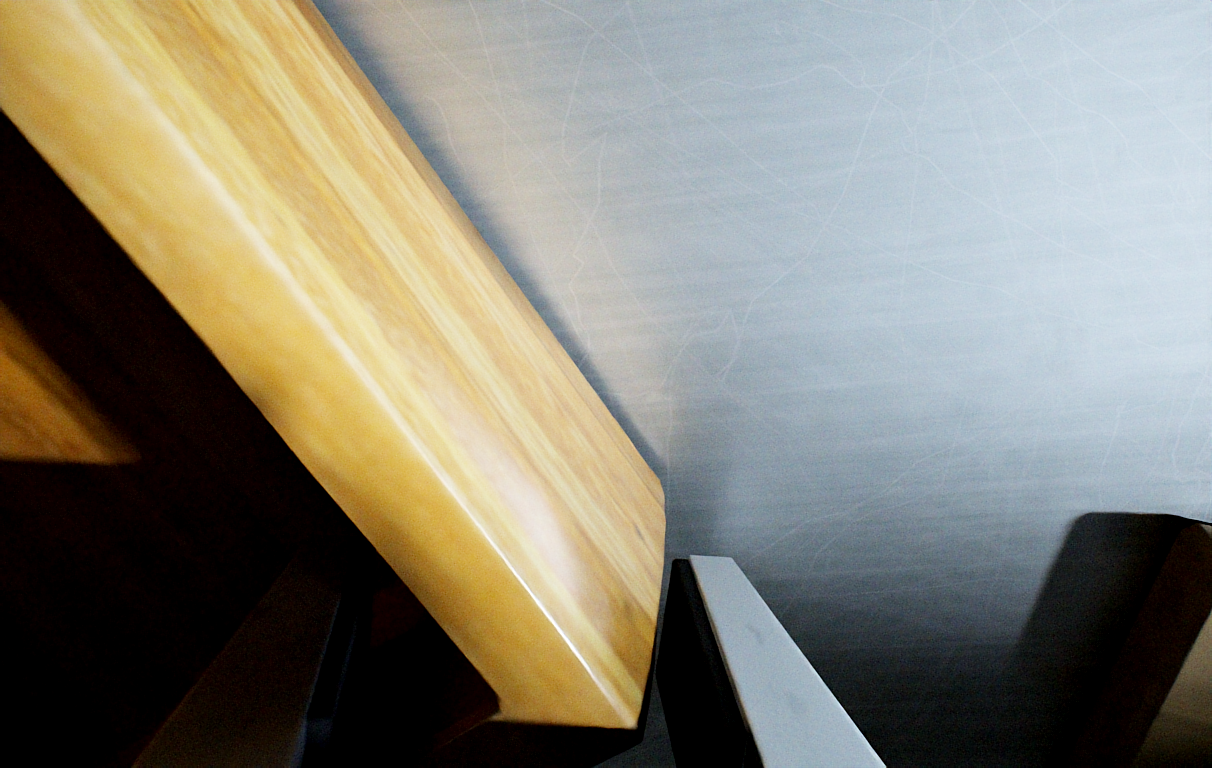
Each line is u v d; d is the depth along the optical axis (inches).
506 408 4.14
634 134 4.96
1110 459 5.33
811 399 5.36
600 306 5.28
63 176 3.14
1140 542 5.48
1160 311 5.05
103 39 3.02
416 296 3.96
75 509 5.47
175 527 5.47
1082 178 4.86
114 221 3.17
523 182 5.09
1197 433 5.24
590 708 3.66
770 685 3.96
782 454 5.48
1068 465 5.36
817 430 5.41
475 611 3.56
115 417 5.26
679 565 4.84
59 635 5.76
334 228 3.65
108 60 3.01
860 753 3.65
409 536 3.48
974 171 4.89
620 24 4.79
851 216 5.01
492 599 3.54
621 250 5.16
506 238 5.19
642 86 4.88
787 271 5.13
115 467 5.36
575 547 4.01
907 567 5.65
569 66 4.88
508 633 3.58
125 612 5.68
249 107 3.59
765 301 5.19
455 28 4.86
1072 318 5.09
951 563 5.62
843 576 5.70
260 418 5.20
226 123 3.38
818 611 5.79
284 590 4.20
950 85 4.76
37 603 5.70
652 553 4.73
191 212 3.14
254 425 5.22
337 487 3.44
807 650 5.89
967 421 5.32
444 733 3.80
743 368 5.33
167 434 5.28
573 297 5.27
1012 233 4.97
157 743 3.29
